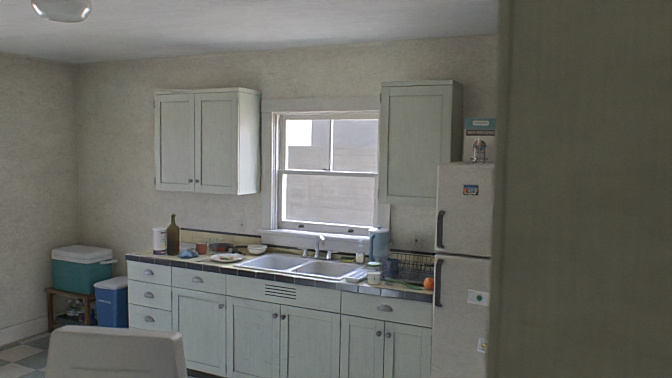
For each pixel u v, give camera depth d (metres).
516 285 0.840
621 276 0.776
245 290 3.796
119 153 5.082
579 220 0.795
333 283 3.473
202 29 3.593
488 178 2.869
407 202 3.580
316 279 3.529
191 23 3.419
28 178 4.851
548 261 0.817
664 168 0.745
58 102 5.090
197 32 3.692
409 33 3.612
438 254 3.018
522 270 0.834
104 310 4.755
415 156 3.545
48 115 5.002
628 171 0.764
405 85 3.539
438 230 2.946
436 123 3.472
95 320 5.027
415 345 3.296
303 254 4.185
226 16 3.220
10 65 4.643
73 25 3.512
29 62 4.802
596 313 0.793
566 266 0.807
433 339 3.053
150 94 4.876
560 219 0.807
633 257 0.768
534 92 0.811
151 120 4.890
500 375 0.858
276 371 3.729
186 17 3.259
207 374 4.092
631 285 0.771
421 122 3.514
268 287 3.713
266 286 3.719
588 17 0.773
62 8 2.307
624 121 0.762
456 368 3.006
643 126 0.753
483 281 2.914
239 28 3.547
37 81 4.883
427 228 3.862
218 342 3.937
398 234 3.958
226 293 3.868
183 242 4.753
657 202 0.751
